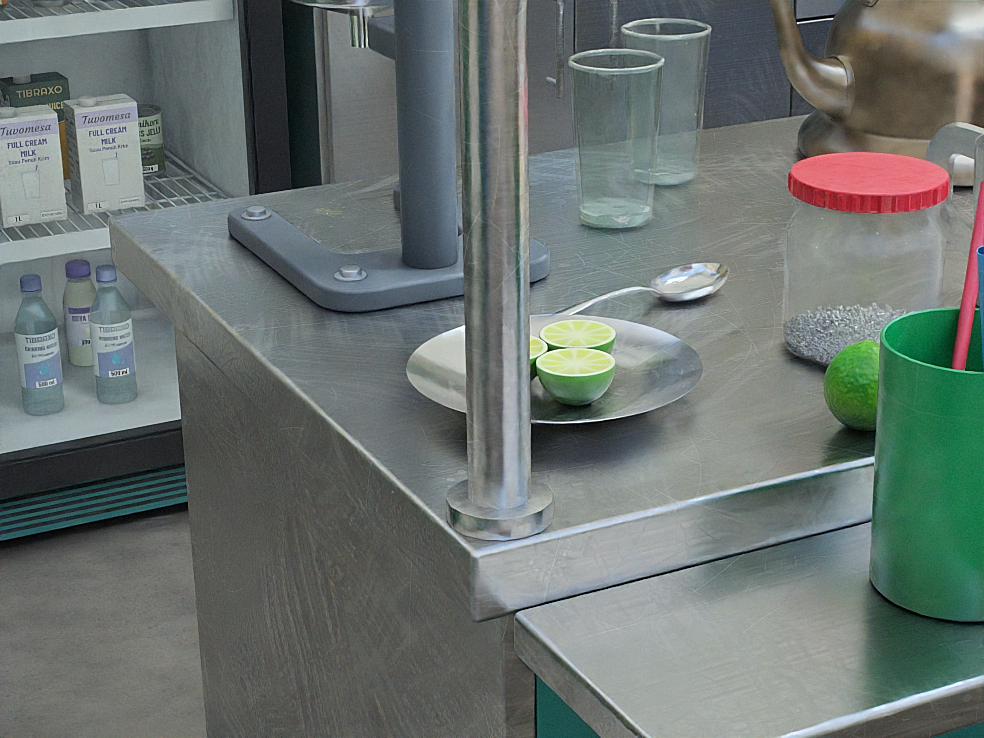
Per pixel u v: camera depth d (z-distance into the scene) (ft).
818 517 3.325
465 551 3.050
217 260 4.430
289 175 9.126
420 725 3.663
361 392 3.661
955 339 3.114
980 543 2.965
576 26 9.523
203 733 7.770
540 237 4.553
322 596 4.070
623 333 3.802
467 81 2.846
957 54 4.813
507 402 3.018
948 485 2.942
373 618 3.800
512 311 2.966
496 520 3.052
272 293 4.207
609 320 3.843
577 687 2.912
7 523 9.181
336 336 3.949
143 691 8.083
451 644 3.443
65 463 9.095
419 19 3.979
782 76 10.170
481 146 2.868
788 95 10.227
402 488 3.263
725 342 3.880
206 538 4.842
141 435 9.237
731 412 3.541
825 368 3.738
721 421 3.502
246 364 3.935
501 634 3.230
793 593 3.126
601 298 3.987
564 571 3.117
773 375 3.708
